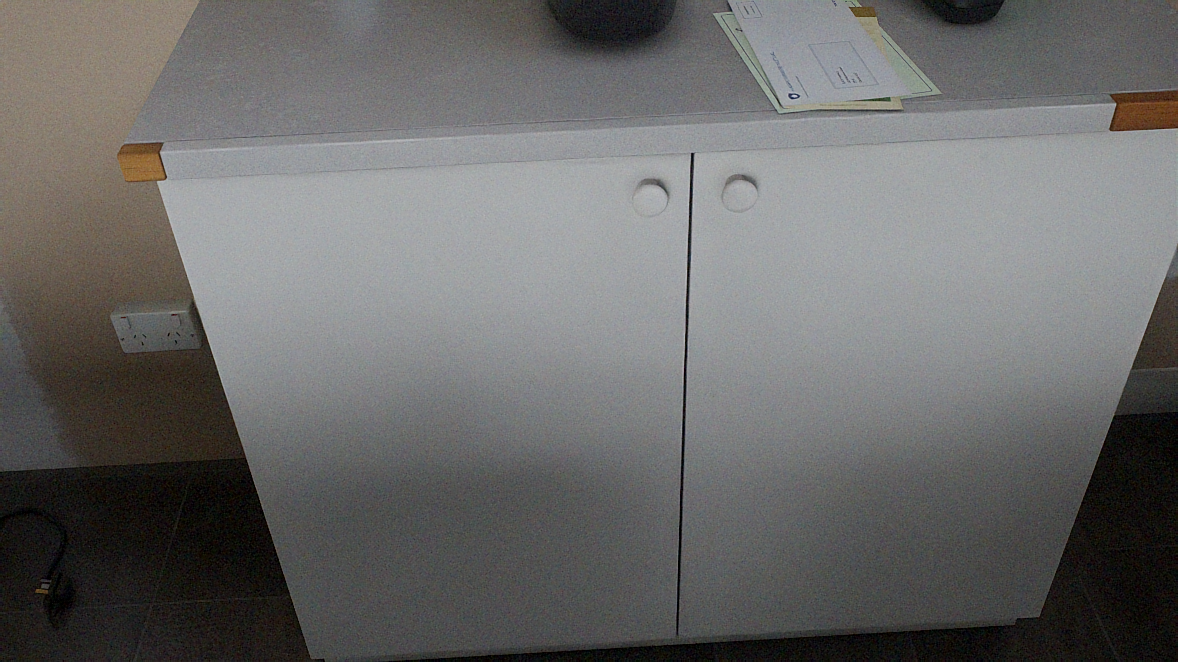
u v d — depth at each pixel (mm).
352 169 964
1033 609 1448
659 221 1038
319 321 1094
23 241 1563
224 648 1567
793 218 1042
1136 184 1036
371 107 993
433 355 1129
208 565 1681
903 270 1087
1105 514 1702
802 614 1432
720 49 1059
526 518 1291
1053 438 1247
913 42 1057
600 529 1309
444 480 1245
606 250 1056
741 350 1143
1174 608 1568
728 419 1205
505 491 1261
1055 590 1597
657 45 1070
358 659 1531
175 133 968
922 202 1038
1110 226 1065
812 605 1421
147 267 1600
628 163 997
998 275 1096
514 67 1044
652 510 1292
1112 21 1079
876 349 1151
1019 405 1211
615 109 976
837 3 1122
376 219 1022
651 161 997
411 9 1152
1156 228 1069
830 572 1380
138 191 1520
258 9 1164
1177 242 1081
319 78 1039
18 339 1672
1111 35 1056
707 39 1076
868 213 1043
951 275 1094
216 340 1103
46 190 1513
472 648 1446
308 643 1424
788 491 1282
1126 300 1124
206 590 1645
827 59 1028
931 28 1079
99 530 1741
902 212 1044
